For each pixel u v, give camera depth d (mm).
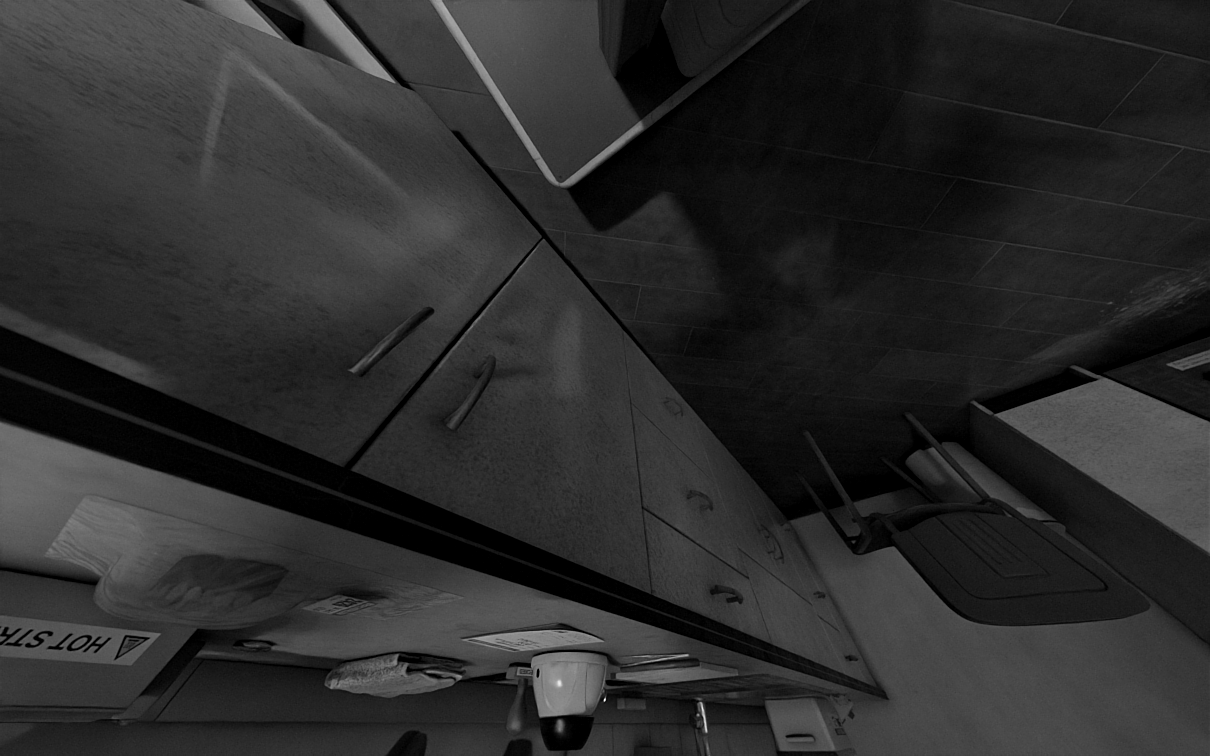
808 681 730
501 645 366
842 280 1008
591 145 590
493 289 455
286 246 234
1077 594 801
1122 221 904
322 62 403
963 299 1061
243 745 395
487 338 380
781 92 708
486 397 324
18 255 135
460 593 237
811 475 1781
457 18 483
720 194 840
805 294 1038
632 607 310
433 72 676
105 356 139
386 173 389
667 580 423
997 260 974
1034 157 798
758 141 766
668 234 905
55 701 180
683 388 1311
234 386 169
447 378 295
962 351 1209
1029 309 1091
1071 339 1180
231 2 377
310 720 434
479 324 381
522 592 239
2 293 127
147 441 126
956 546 967
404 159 443
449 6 475
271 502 145
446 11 479
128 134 190
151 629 214
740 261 961
